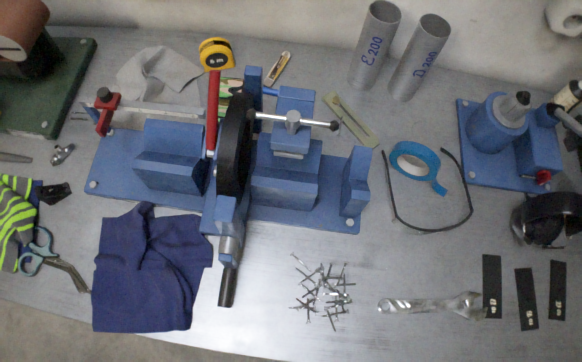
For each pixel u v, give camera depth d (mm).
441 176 685
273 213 623
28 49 535
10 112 665
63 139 679
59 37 743
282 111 472
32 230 585
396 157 645
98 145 657
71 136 682
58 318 1353
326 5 689
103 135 548
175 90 723
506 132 615
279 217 621
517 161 686
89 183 627
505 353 563
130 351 1329
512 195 677
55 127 663
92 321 556
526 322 579
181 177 547
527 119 629
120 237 586
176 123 568
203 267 599
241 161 590
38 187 587
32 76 659
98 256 589
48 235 596
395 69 711
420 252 628
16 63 604
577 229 541
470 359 559
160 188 616
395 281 608
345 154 693
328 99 727
